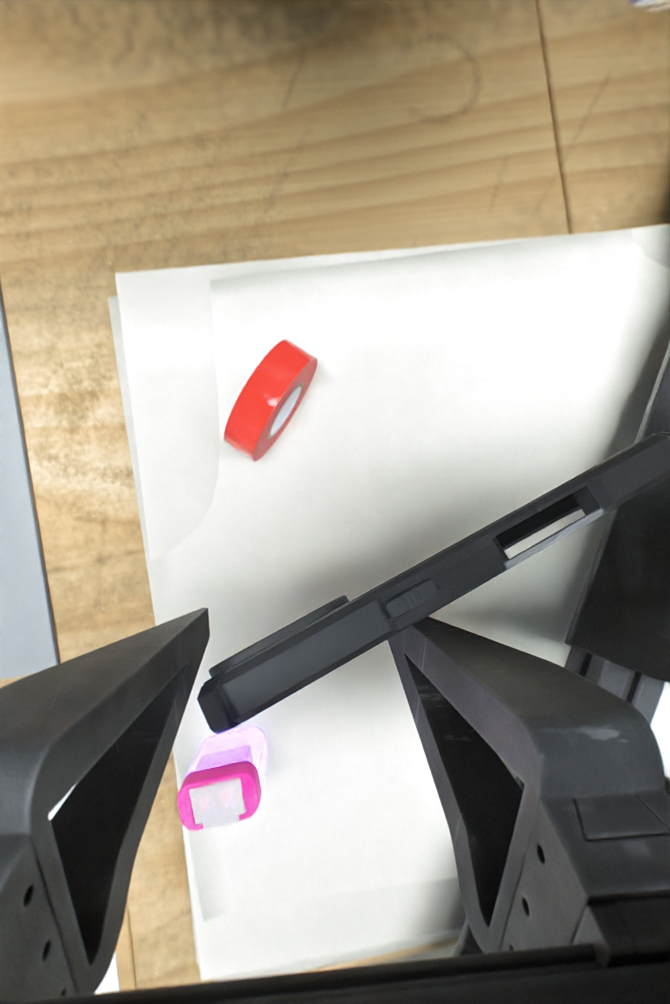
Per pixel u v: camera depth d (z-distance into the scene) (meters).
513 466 0.320
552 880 0.064
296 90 0.344
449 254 0.319
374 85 0.348
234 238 0.339
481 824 0.093
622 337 0.328
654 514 0.278
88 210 0.331
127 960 0.322
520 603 0.319
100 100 0.333
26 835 0.060
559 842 0.062
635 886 0.057
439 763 0.105
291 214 0.342
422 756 0.313
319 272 0.312
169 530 0.303
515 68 0.357
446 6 0.353
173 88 0.337
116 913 0.086
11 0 0.330
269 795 0.305
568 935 0.060
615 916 0.055
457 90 0.353
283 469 0.309
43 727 0.068
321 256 0.313
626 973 0.051
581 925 0.057
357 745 0.309
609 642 0.275
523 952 0.054
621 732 0.070
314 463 0.310
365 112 0.347
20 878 0.058
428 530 0.315
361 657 0.311
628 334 0.328
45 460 0.326
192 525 0.304
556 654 0.321
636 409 0.327
